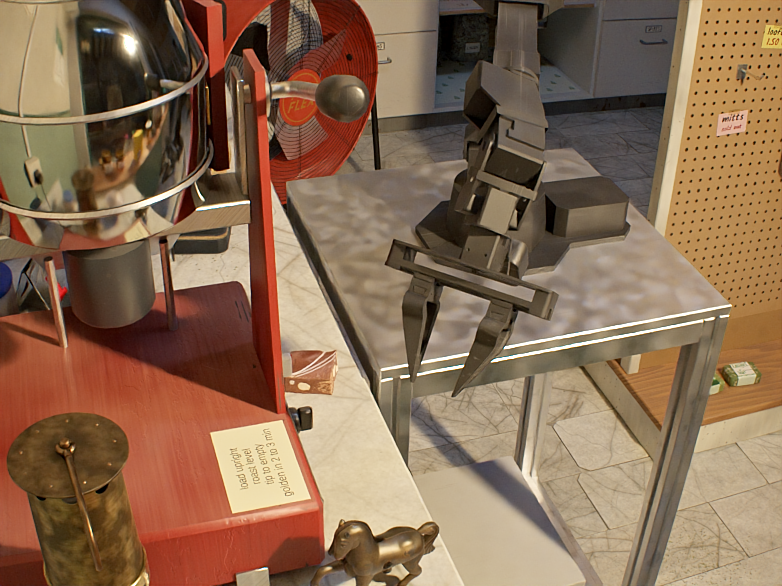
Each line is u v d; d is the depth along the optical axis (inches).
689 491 86.60
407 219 57.31
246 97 33.53
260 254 36.72
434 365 46.89
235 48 113.32
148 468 35.98
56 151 28.82
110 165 29.50
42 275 46.44
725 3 74.15
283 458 36.71
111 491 26.78
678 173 81.82
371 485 41.02
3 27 27.86
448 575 37.16
